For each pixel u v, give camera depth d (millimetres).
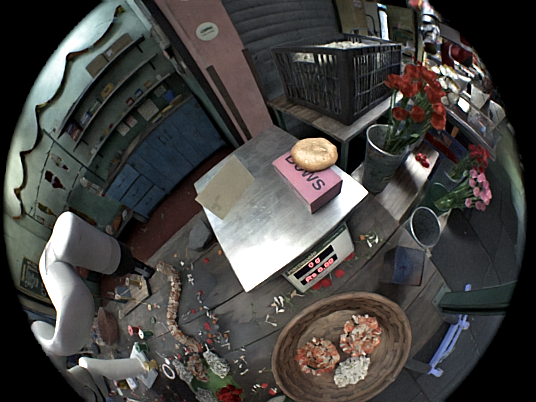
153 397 230
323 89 436
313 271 310
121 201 1432
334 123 514
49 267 60
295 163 288
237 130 978
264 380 253
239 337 332
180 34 343
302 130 1313
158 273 508
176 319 403
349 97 377
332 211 279
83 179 1061
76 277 97
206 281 435
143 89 1112
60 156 737
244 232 320
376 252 336
